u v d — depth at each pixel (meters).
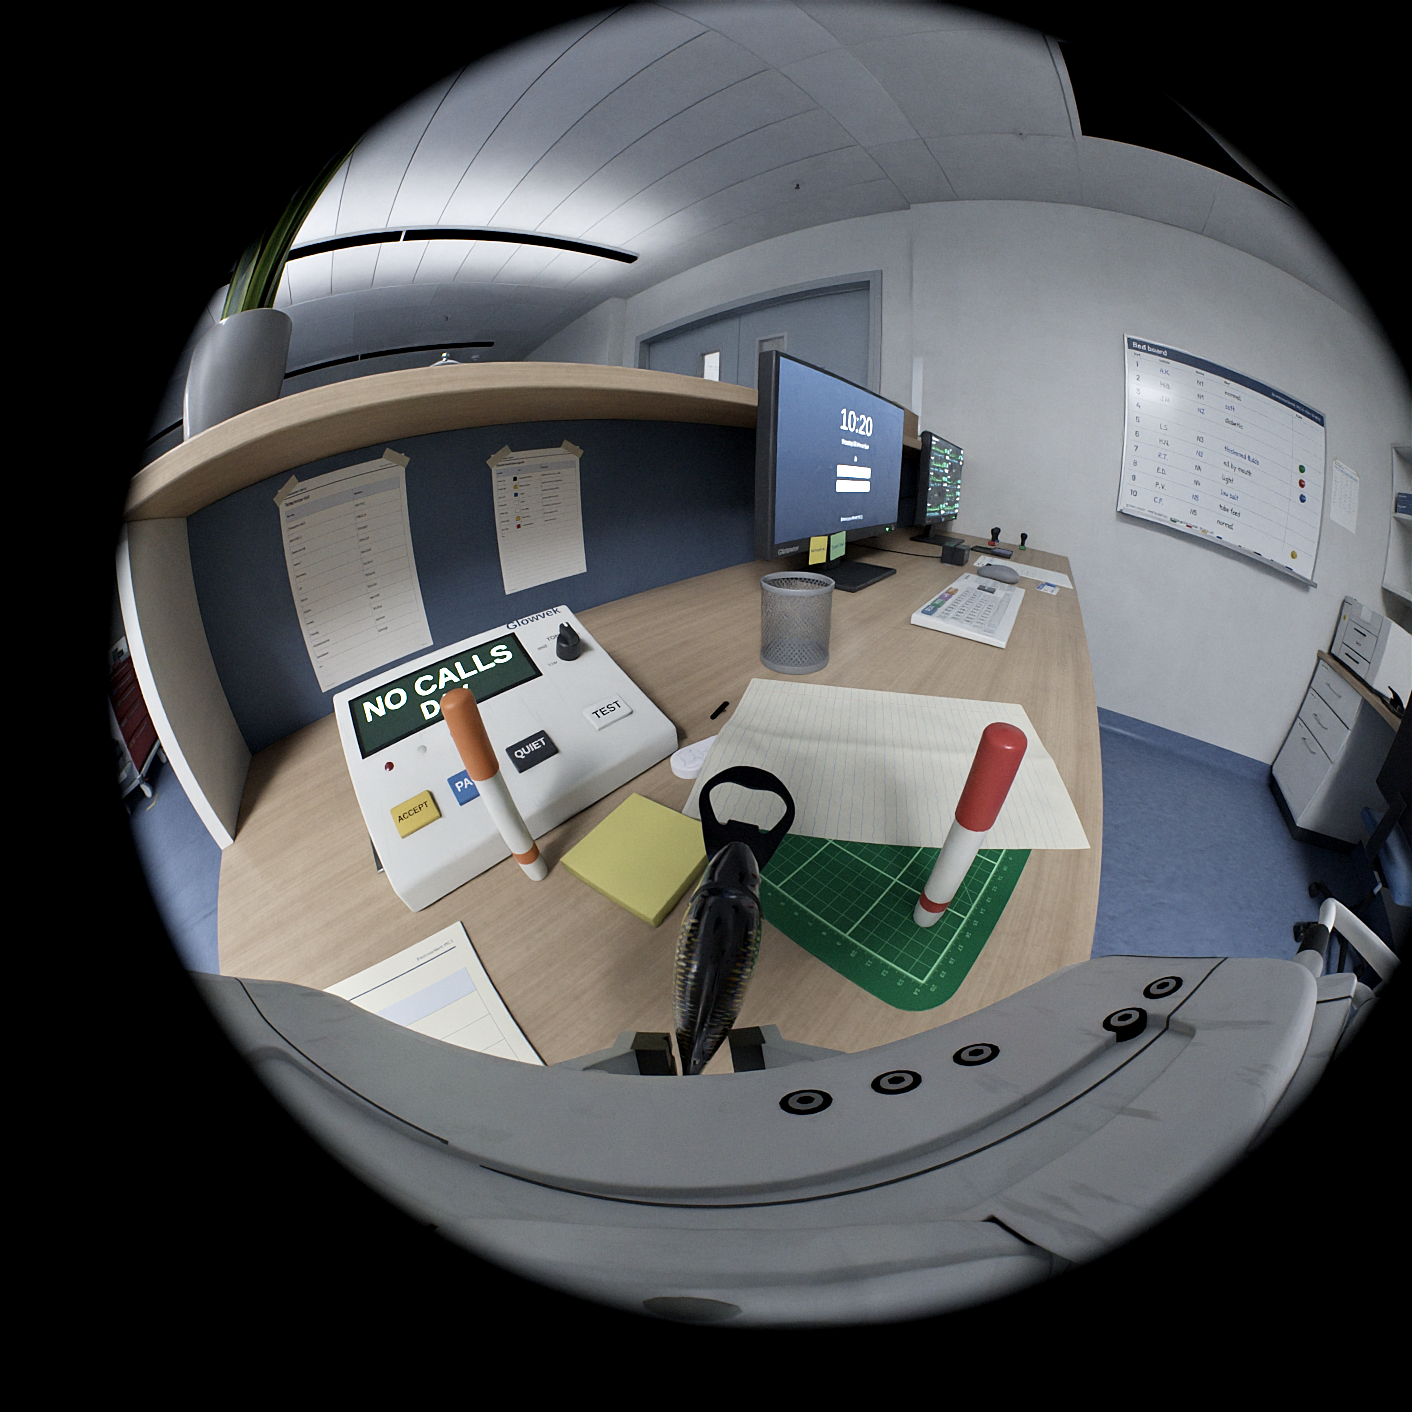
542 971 0.148
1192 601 1.216
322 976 0.072
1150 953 0.622
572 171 0.683
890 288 1.479
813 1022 0.144
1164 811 1.094
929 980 0.160
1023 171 0.621
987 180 0.773
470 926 0.158
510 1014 0.119
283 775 0.192
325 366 1.160
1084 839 0.237
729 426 0.789
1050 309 1.103
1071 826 0.250
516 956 0.152
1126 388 1.067
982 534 1.724
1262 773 1.083
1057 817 0.259
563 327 2.660
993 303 1.232
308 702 0.275
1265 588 0.945
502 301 1.777
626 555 0.691
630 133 0.534
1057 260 0.948
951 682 0.460
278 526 0.194
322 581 0.272
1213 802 1.066
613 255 1.548
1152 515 1.170
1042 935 0.175
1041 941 0.172
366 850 0.174
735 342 2.154
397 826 0.163
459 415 0.309
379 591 0.350
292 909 0.094
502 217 0.830
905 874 0.226
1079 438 1.302
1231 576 1.055
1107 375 1.103
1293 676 0.908
